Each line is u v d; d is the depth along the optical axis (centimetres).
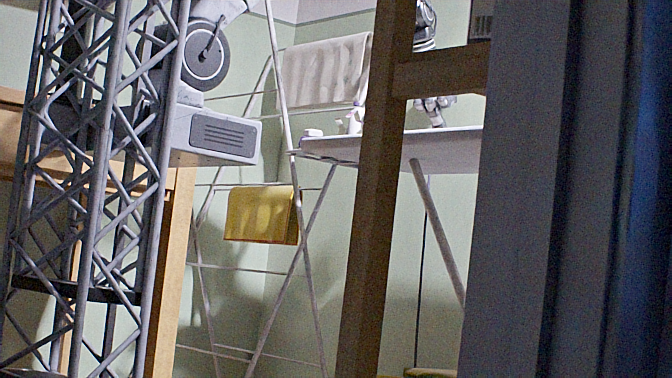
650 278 74.9
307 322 316.5
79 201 295.3
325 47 312.2
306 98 316.1
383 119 114.8
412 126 292.7
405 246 287.7
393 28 115.8
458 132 211.7
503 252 82.2
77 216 294.9
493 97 85.5
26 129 197.3
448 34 286.6
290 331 322.4
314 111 300.8
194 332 321.9
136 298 178.4
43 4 199.4
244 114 333.1
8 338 287.5
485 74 104.4
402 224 290.0
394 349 284.9
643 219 74.7
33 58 198.5
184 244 254.7
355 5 321.1
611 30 76.9
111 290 175.5
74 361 169.4
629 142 75.0
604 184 75.4
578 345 75.1
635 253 74.2
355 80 298.6
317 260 317.1
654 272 75.2
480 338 82.7
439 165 251.9
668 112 76.3
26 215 195.6
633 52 75.8
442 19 289.4
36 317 292.4
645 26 75.5
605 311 74.0
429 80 110.8
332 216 314.6
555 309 77.3
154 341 250.9
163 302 251.2
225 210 328.8
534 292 77.5
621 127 75.2
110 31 176.8
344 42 305.6
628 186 74.5
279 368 324.0
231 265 329.8
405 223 289.1
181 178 254.4
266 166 337.7
